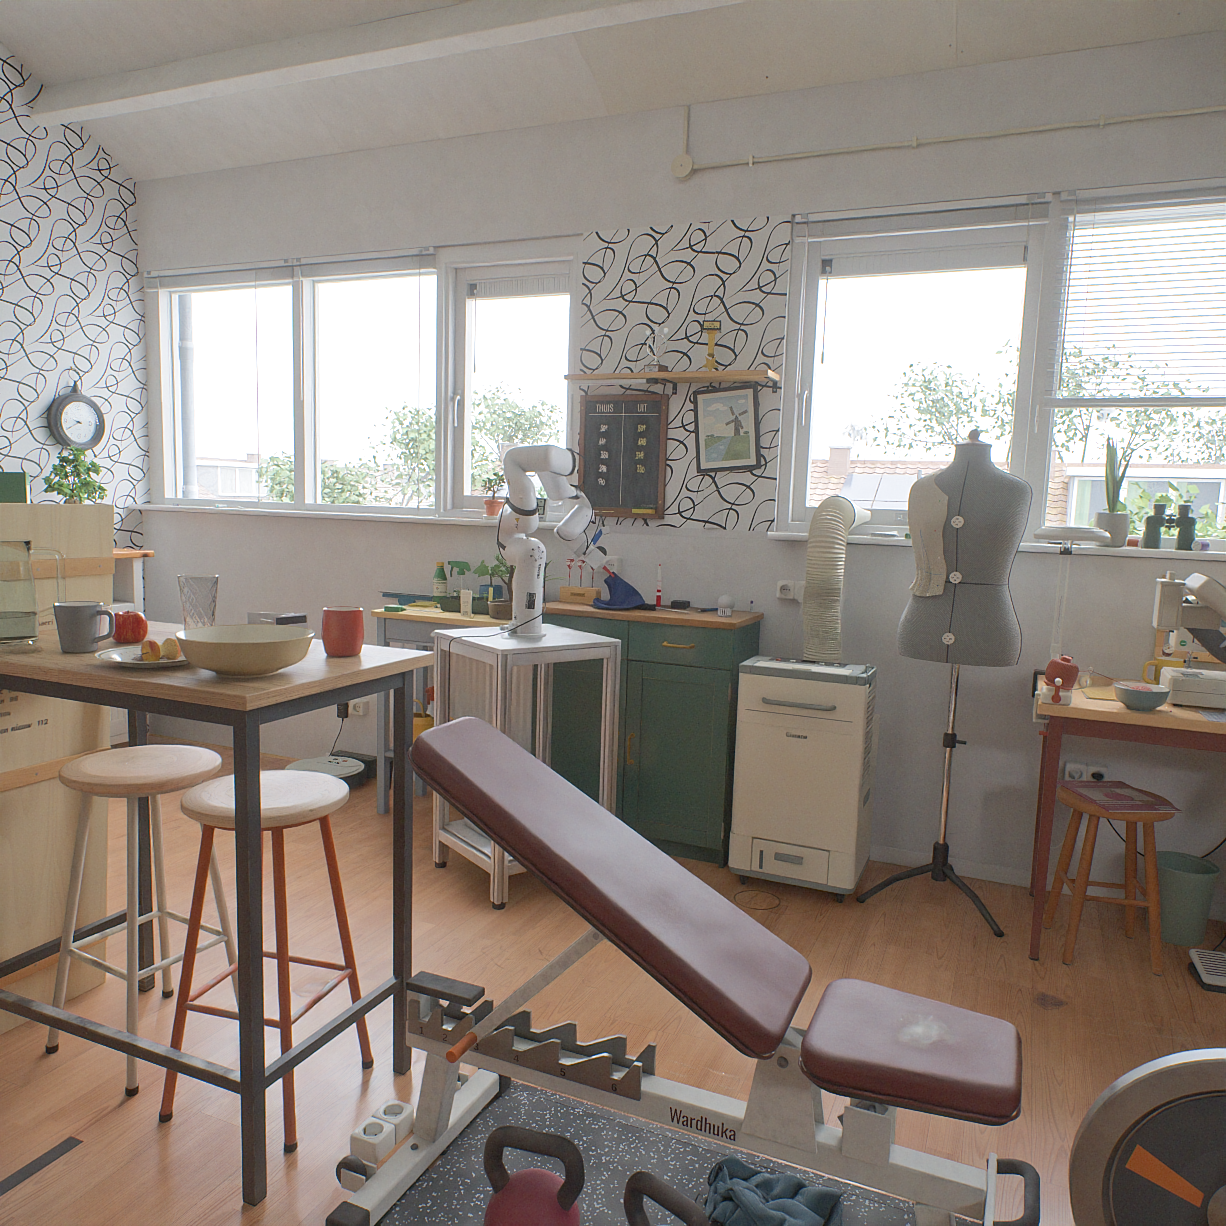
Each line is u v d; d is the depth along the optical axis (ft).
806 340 11.181
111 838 11.066
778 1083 4.784
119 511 14.918
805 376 11.230
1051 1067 7.103
